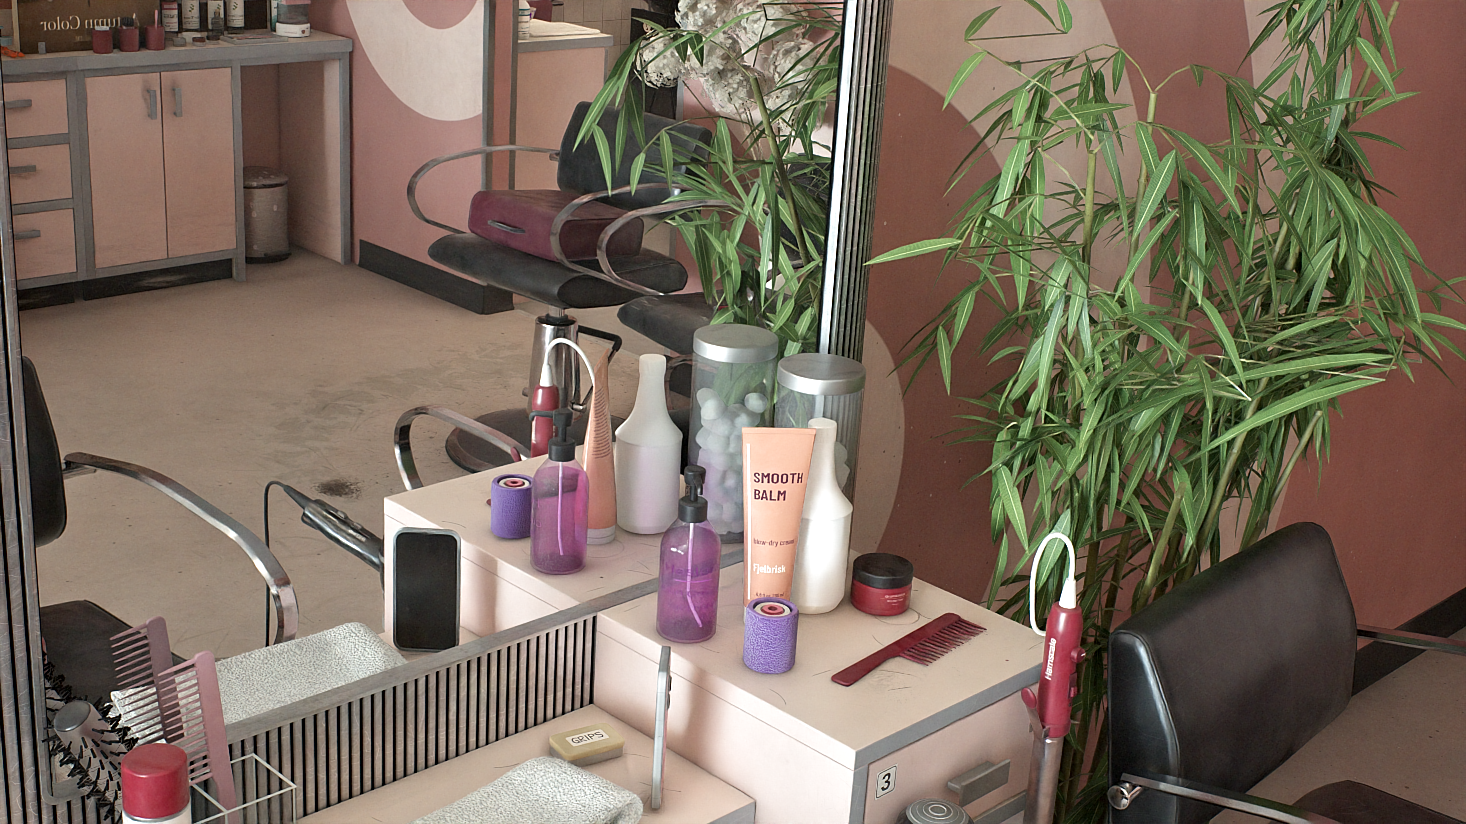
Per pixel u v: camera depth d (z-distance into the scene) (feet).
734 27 6.139
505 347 5.815
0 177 4.461
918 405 8.222
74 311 4.740
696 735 6.124
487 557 6.012
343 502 5.530
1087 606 7.101
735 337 6.572
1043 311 6.677
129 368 4.897
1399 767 11.794
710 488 6.704
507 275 5.738
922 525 8.507
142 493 5.031
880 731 5.707
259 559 5.369
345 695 5.718
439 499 5.796
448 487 5.808
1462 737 12.231
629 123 5.924
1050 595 6.926
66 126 4.587
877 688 5.977
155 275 4.875
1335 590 7.476
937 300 8.105
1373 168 10.779
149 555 5.101
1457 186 11.693
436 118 5.380
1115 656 6.568
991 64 7.908
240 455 5.222
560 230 5.842
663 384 6.375
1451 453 12.875
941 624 6.424
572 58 5.681
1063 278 6.569
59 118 4.568
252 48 4.892
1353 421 11.564
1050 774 6.188
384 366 5.497
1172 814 6.552
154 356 4.940
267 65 4.938
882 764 5.716
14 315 4.586
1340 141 7.758
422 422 5.660
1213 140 9.399
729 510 6.814
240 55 4.873
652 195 6.086
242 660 5.427
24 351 4.673
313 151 5.114
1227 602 6.866
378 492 5.614
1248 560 7.129
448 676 5.989
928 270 7.998
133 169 4.747
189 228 4.908
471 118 5.470
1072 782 8.418
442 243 5.523
